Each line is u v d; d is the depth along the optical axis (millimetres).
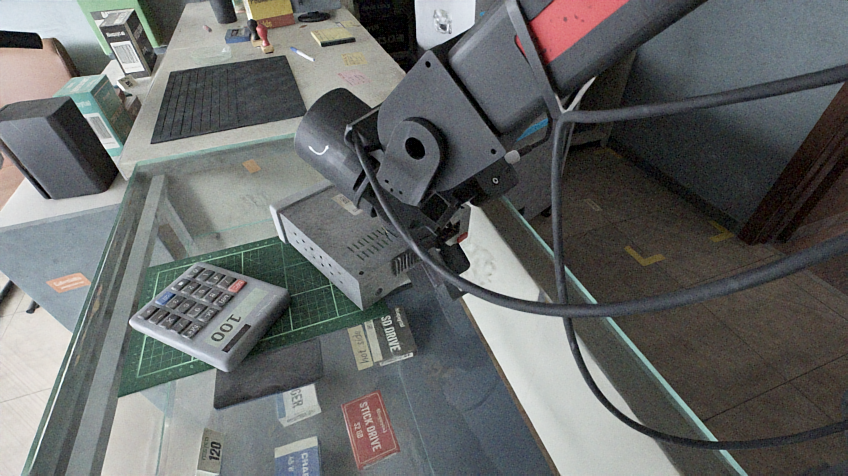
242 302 423
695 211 2024
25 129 687
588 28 142
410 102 198
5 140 691
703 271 1719
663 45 1997
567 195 2156
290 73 991
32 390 1390
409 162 215
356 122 236
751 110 1687
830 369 1367
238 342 384
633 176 2275
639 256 1795
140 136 766
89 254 766
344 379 765
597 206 2075
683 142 2028
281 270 483
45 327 1592
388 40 1957
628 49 140
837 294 1603
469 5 1086
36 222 702
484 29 161
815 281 1658
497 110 179
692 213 2013
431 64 179
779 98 1579
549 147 1668
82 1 1455
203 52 1151
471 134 190
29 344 1533
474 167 201
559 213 174
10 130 682
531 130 1487
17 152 708
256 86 932
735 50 1687
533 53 153
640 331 1502
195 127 779
